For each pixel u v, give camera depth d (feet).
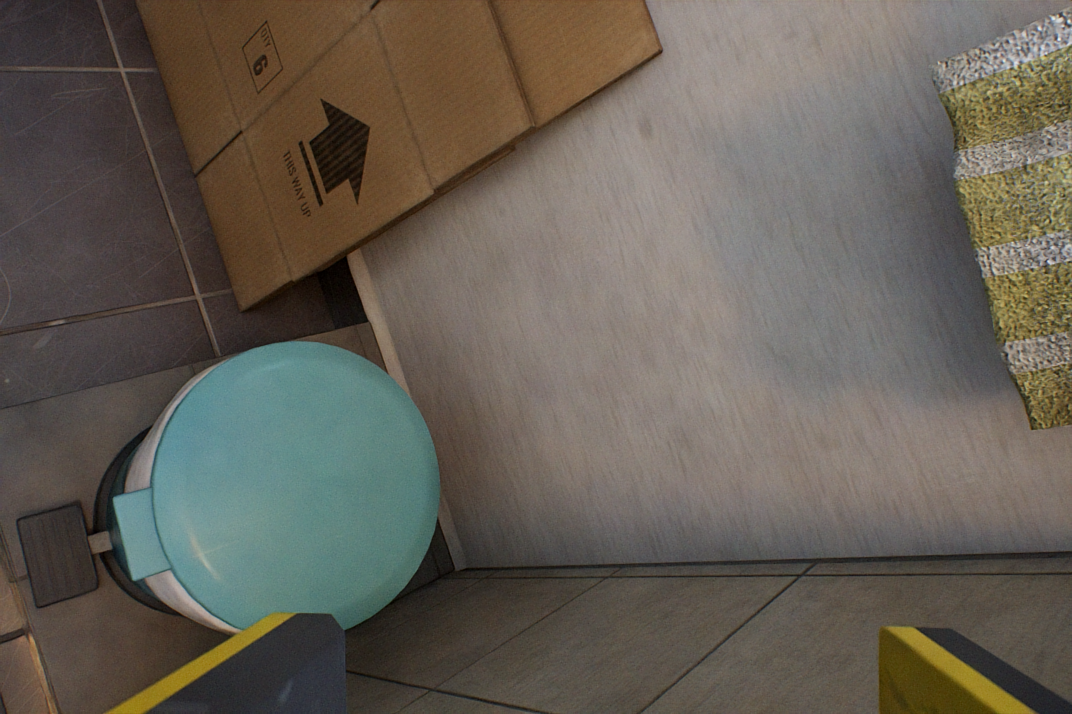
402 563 1.905
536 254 2.335
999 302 1.221
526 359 2.488
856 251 1.607
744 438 1.928
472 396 2.760
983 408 1.495
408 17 2.241
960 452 1.547
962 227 1.447
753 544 1.985
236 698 0.218
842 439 1.731
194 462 1.663
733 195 1.790
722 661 1.465
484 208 2.465
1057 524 1.447
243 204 2.948
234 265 3.066
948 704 0.223
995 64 1.137
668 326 2.024
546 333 2.386
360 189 2.516
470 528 2.979
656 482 2.188
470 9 2.095
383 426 1.954
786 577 1.778
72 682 2.214
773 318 1.788
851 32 1.512
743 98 1.714
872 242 1.578
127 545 1.577
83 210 2.847
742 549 2.016
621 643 1.724
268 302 3.199
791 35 1.602
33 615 2.197
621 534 2.348
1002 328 1.215
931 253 1.499
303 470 1.790
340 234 2.619
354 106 2.455
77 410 2.389
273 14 2.621
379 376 2.003
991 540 1.542
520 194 2.325
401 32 2.269
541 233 2.297
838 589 1.612
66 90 2.914
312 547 1.762
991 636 1.228
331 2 2.434
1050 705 0.200
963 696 0.214
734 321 1.869
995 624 1.260
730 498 2.006
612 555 2.402
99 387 2.442
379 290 3.064
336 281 3.246
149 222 2.983
